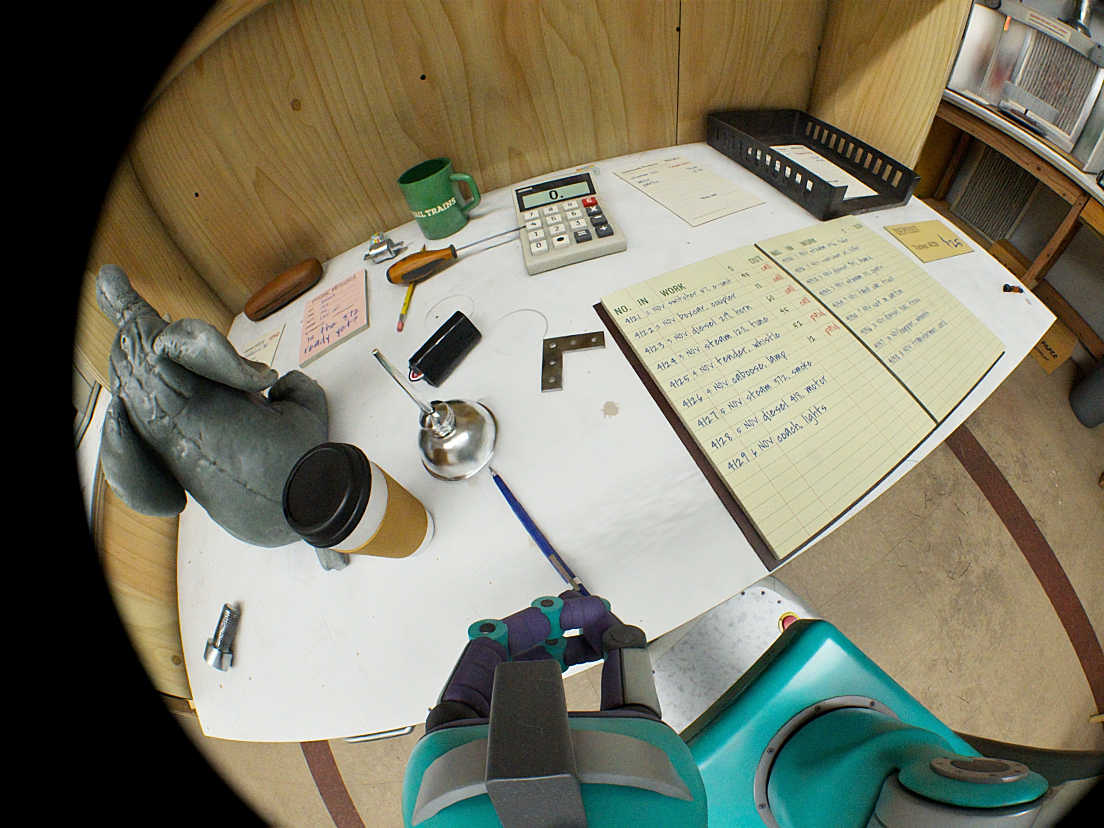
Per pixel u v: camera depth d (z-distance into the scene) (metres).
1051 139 0.919
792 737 0.209
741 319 0.347
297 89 0.253
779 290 0.372
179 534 0.195
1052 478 0.989
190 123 0.161
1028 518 0.917
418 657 0.190
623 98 0.510
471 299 0.382
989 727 0.562
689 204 0.487
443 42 0.322
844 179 0.556
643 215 0.472
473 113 0.423
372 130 0.361
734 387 0.304
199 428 0.136
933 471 1.042
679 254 0.422
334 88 0.286
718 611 0.643
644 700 0.088
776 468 0.264
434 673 0.185
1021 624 0.723
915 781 0.095
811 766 0.162
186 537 0.196
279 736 0.122
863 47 0.464
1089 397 1.052
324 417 0.275
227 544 0.207
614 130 0.551
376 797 0.459
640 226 0.456
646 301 0.359
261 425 0.183
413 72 0.333
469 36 0.333
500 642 0.104
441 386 0.317
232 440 0.158
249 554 0.207
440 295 0.388
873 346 0.332
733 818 0.176
